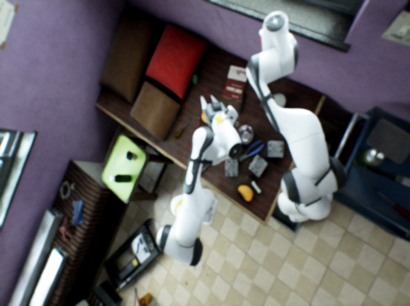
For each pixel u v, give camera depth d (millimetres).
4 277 1895
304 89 1391
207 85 1622
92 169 2093
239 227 1960
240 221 1962
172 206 1226
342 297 1658
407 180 966
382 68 900
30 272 1902
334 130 1766
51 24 1442
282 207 1041
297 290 1764
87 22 1646
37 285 1986
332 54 995
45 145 1743
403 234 1334
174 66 1583
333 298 1677
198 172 840
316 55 1066
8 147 1635
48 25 1429
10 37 1283
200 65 1655
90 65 1810
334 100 1360
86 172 1960
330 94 1322
